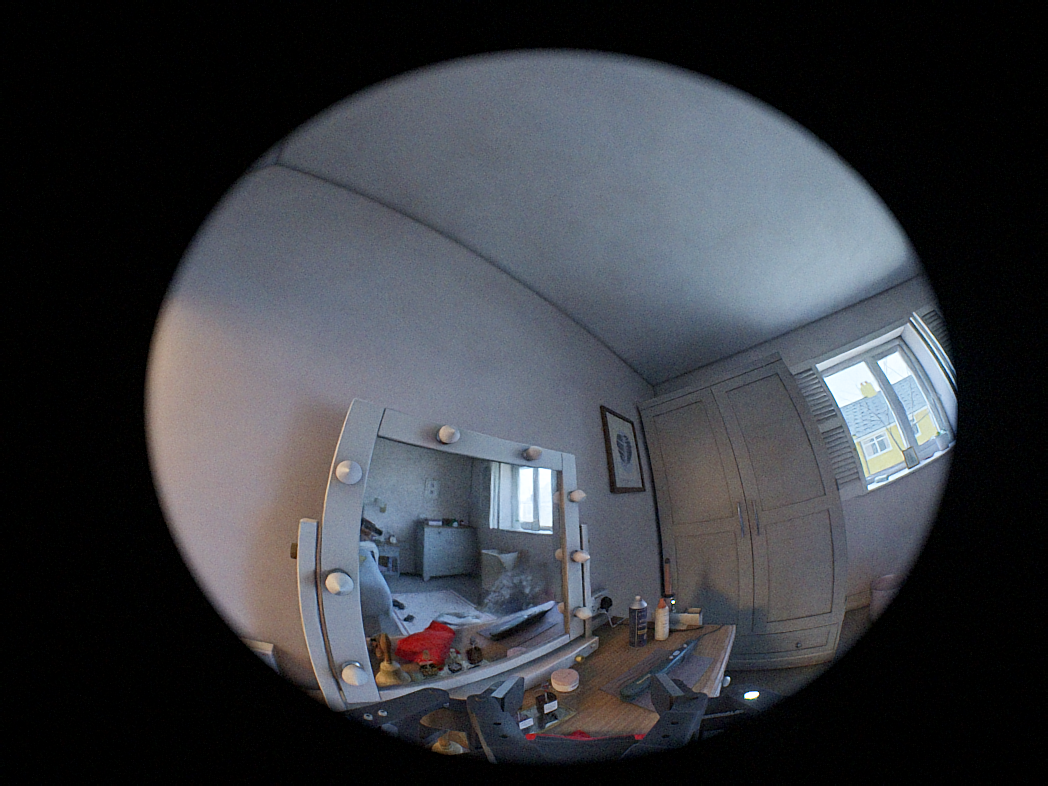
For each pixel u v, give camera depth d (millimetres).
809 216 452
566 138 423
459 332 686
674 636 383
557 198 685
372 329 470
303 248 327
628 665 291
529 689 221
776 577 585
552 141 436
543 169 556
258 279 233
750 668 337
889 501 427
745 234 707
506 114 310
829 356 1003
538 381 884
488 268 948
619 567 788
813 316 1093
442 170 505
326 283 386
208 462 125
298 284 323
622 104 254
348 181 409
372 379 440
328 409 347
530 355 913
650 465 1392
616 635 456
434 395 550
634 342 1590
